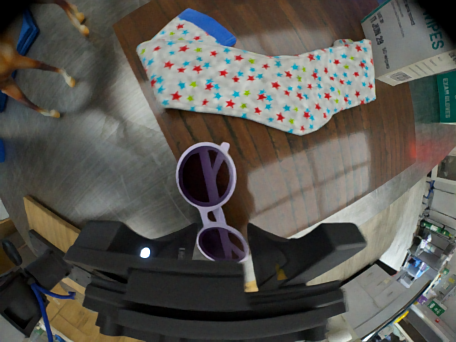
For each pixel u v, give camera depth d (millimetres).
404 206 1204
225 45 80
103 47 66
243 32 76
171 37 71
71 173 122
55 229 139
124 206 145
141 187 138
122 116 106
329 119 113
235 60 86
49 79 63
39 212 125
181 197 145
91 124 104
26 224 144
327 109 104
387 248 1518
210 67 87
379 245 1453
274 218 158
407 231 1432
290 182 142
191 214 153
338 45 69
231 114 110
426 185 1071
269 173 138
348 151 127
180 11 60
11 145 81
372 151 125
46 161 109
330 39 70
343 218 165
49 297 711
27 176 110
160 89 84
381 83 84
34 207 121
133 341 1358
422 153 119
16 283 62
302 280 62
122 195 140
